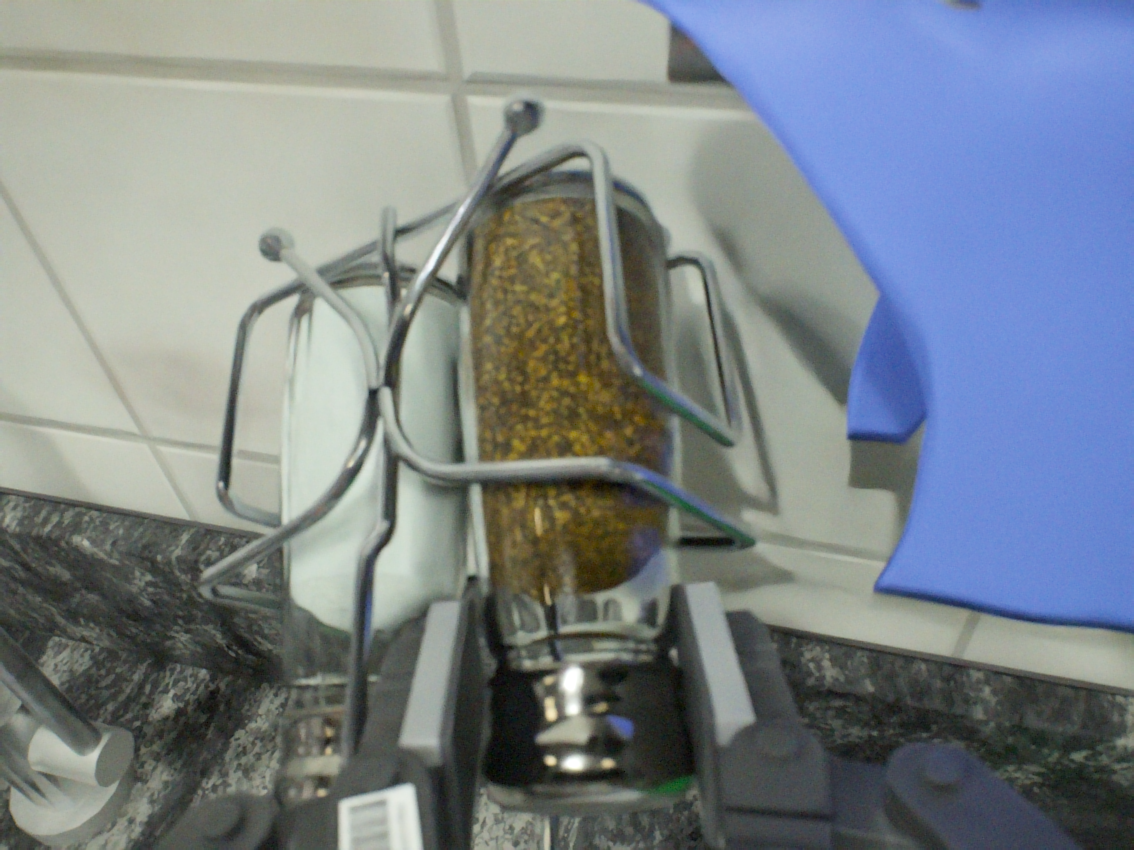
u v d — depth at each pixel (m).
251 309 0.211
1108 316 0.127
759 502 0.289
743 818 0.107
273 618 0.391
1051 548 0.162
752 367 0.250
